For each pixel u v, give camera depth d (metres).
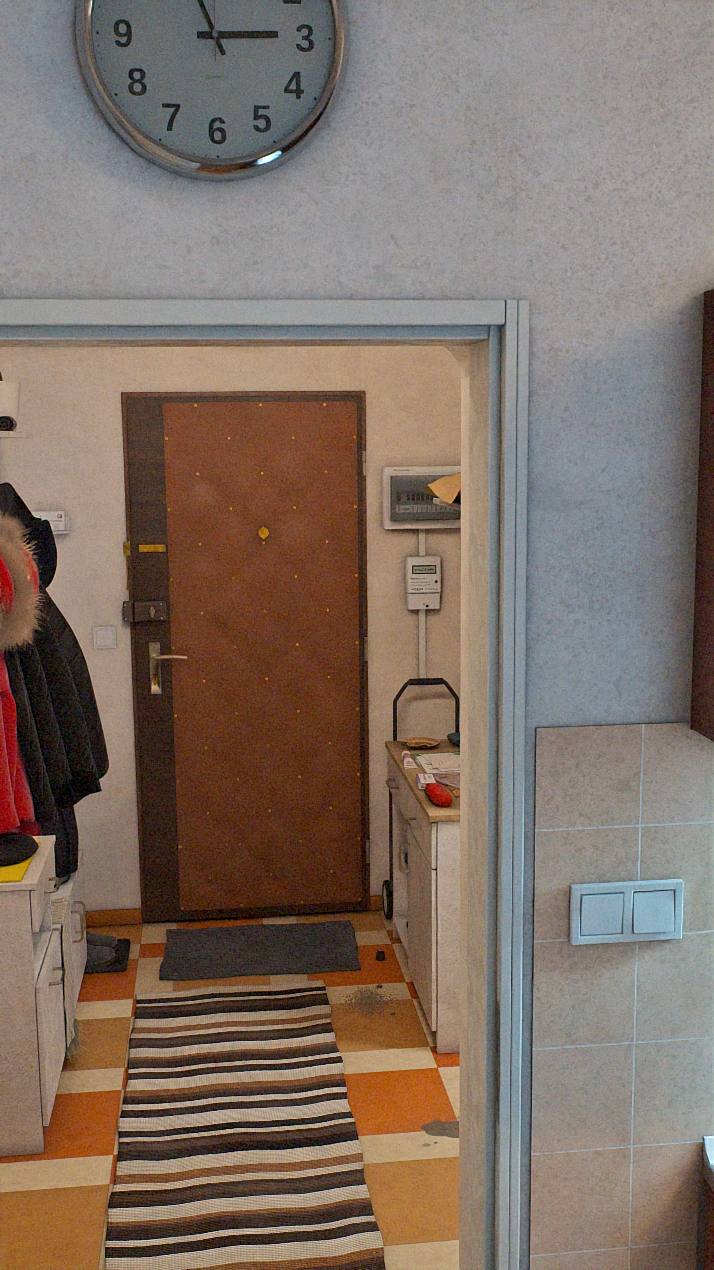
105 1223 2.944
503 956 1.630
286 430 4.533
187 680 4.626
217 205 1.456
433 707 4.793
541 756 1.600
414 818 3.897
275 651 4.647
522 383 1.518
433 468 4.589
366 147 1.466
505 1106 1.664
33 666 3.493
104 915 4.750
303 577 4.622
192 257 1.461
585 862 1.630
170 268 1.460
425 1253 2.822
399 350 4.570
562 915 1.638
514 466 1.532
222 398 4.493
